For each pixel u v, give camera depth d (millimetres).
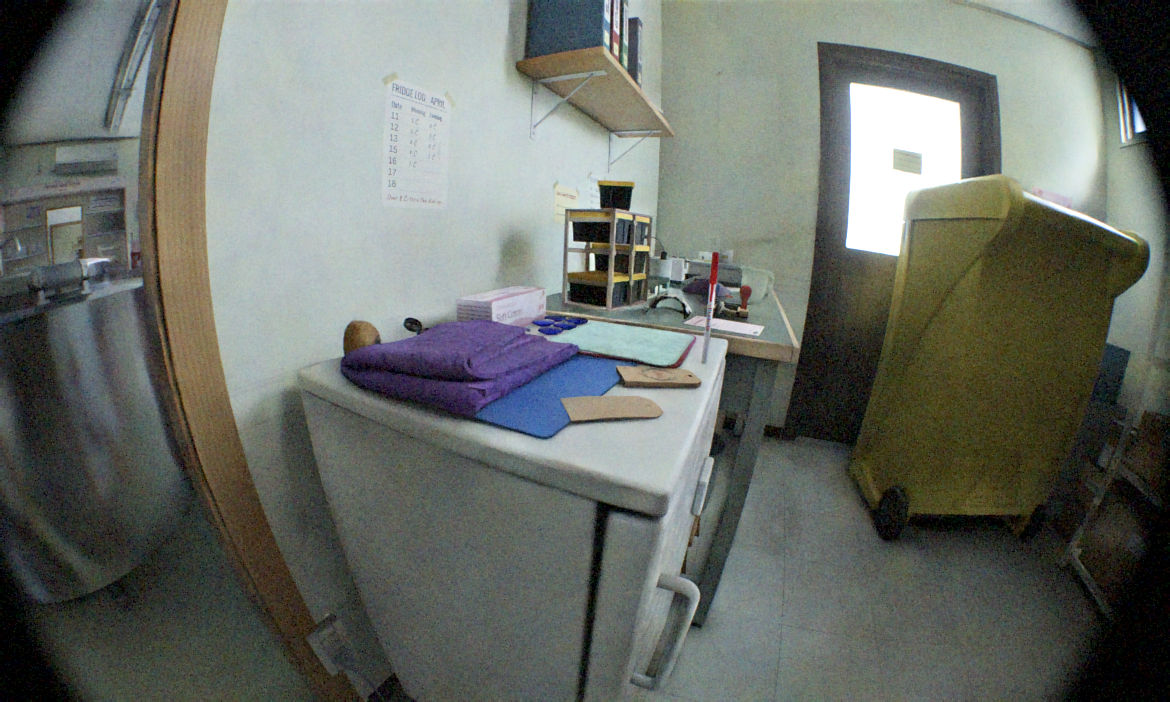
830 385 1834
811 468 1652
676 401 388
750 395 723
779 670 725
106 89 1407
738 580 1050
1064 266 658
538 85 836
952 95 1153
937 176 1334
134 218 2815
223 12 236
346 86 430
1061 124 823
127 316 692
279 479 447
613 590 287
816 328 1751
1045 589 634
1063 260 655
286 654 484
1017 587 706
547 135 923
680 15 1604
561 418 338
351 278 522
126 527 607
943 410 950
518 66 742
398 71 498
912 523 1179
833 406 1850
